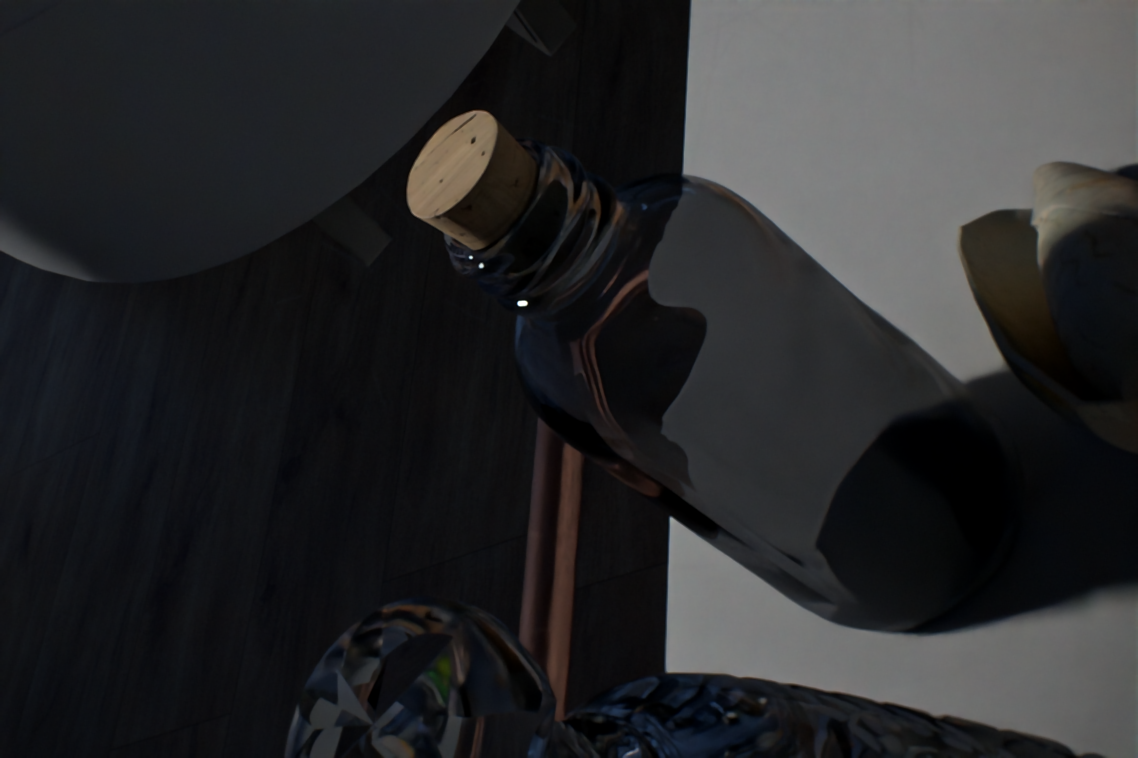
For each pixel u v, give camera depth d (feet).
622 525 4.641
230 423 6.425
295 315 6.476
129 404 7.096
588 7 6.061
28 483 7.403
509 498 5.037
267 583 5.724
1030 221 0.873
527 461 5.061
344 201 0.559
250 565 5.851
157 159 0.439
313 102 0.447
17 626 6.829
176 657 5.899
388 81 0.459
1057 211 0.789
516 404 5.233
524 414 5.181
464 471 5.255
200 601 5.965
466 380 5.481
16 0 0.331
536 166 0.677
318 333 6.289
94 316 7.776
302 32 0.428
